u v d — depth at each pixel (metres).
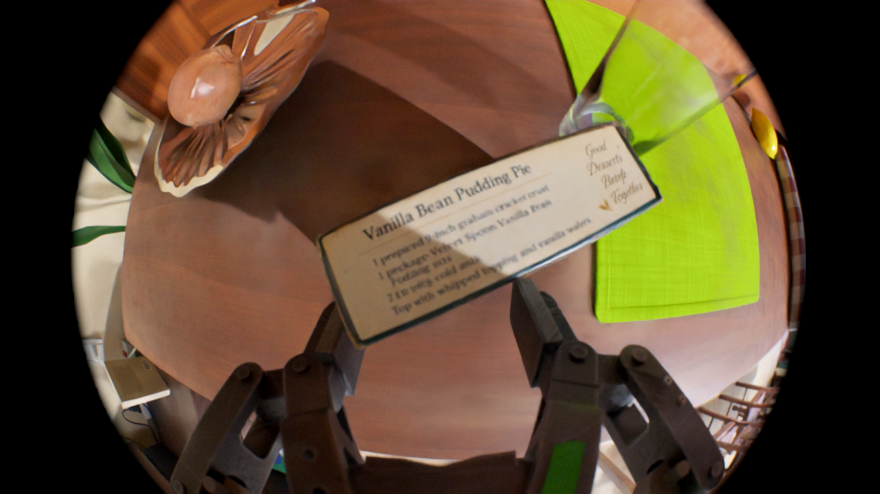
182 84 0.099
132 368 0.238
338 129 0.170
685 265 0.153
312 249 0.161
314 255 0.161
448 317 0.156
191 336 0.155
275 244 0.162
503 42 0.178
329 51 0.180
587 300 0.156
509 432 0.147
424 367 0.153
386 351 0.154
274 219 0.164
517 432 0.147
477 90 0.172
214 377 0.151
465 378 0.152
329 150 0.168
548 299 0.096
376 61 0.177
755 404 0.446
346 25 0.184
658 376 0.051
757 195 0.164
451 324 0.155
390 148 0.168
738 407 0.790
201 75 0.107
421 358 0.153
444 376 0.152
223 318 0.157
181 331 0.155
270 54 0.164
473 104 0.171
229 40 0.156
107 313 0.257
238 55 0.168
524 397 0.150
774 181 0.168
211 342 0.154
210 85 0.118
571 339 0.076
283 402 0.061
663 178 0.161
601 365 0.065
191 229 0.165
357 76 0.175
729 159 0.165
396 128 0.169
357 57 0.178
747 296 0.147
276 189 0.166
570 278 0.157
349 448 0.052
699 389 0.143
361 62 0.177
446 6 0.185
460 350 0.154
